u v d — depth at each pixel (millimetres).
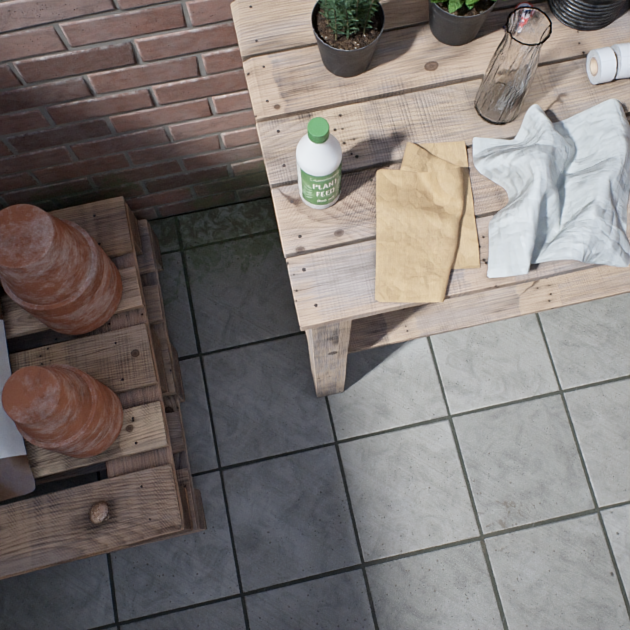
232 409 1931
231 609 1798
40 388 1335
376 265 1158
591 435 1914
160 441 1622
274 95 1254
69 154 1678
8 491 1573
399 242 1163
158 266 1993
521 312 1671
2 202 1816
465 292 1162
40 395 1332
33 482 1584
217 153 1817
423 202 1183
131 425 1632
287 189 1206
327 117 1243
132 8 1293
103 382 1658
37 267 1390
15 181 1733
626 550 1836
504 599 1805
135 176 1833
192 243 2059
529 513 1862
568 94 1256
